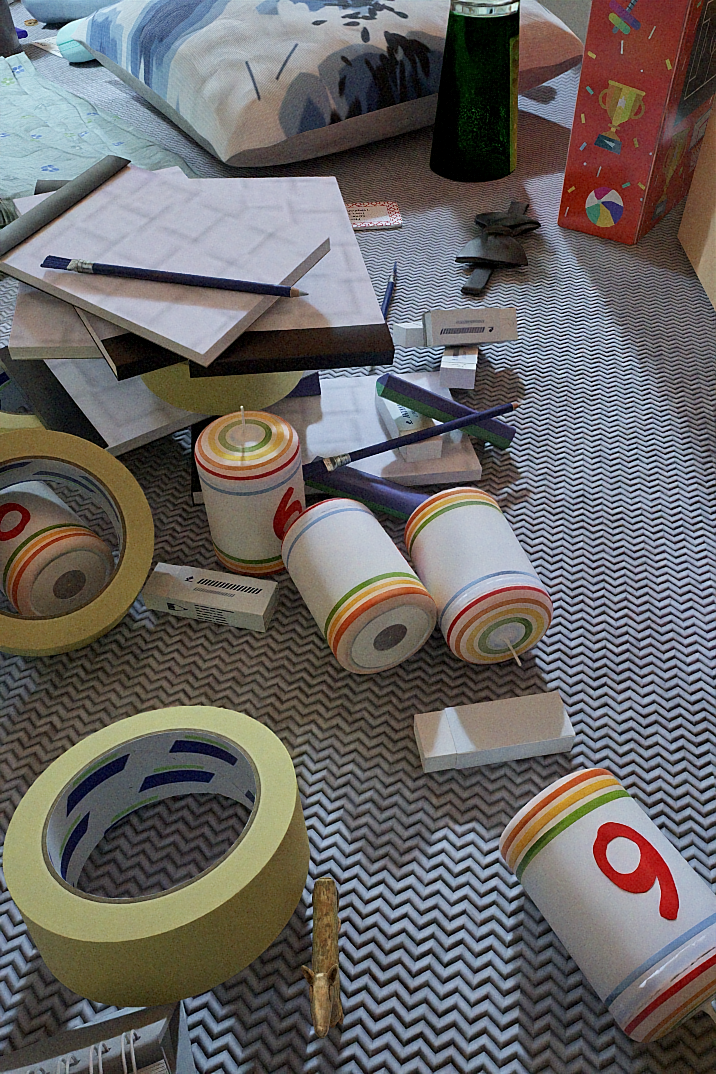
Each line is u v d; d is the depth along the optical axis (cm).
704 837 33.7
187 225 46.8
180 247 45.6
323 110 78.2
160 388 48.5
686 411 53.9
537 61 87.0
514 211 75.0
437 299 65.2
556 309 63.6
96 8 121.4
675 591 43.0
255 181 52.3
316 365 43.7
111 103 101.2
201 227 46.6
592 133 67.1
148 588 42.3
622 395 55.4
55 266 44.6
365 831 34.2
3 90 95.6
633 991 26.0
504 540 39.0
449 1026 29.1
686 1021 28.9
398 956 30.7
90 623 38.2
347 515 40.0
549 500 48.2
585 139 67.7
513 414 54.3
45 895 27.1
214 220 46.9
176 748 33.7
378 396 52.0
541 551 45.3
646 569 44.1
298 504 42.2
